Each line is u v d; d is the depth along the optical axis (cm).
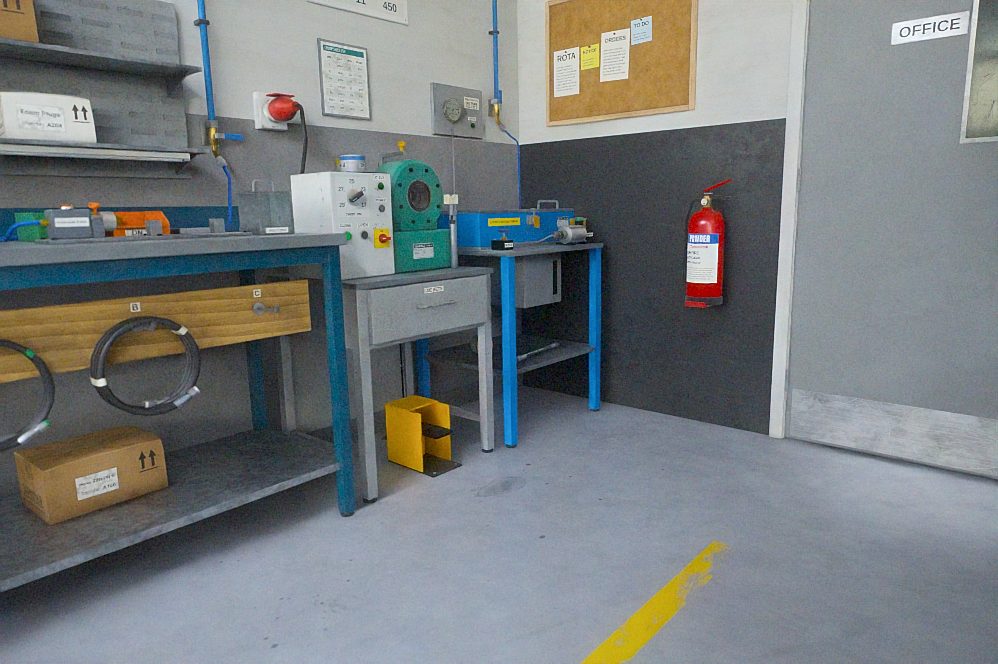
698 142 280.7
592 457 258.4
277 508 218.9
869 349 249.4
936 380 236.6
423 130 293.6
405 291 221.1
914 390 241.6
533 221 285.6
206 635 153.5
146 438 189.0
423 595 167.8
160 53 207.3
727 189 275.6
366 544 194.1
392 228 231.8
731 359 285.2
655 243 300.8
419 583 173.3
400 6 276.4
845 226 248.6
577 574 176.1
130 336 166.9
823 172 250.8
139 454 185.1
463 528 202.7
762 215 267.8
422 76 290.0
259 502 223.7
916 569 175.5
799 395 268.7
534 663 142.0
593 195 318.5
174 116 212.0
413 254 242.8
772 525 201.0
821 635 149.4
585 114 313.3
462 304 242.4
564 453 263.1
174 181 215.9
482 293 250.0
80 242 156.8
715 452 261.2
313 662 143.6
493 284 307.4
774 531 197.3
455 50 303.1
